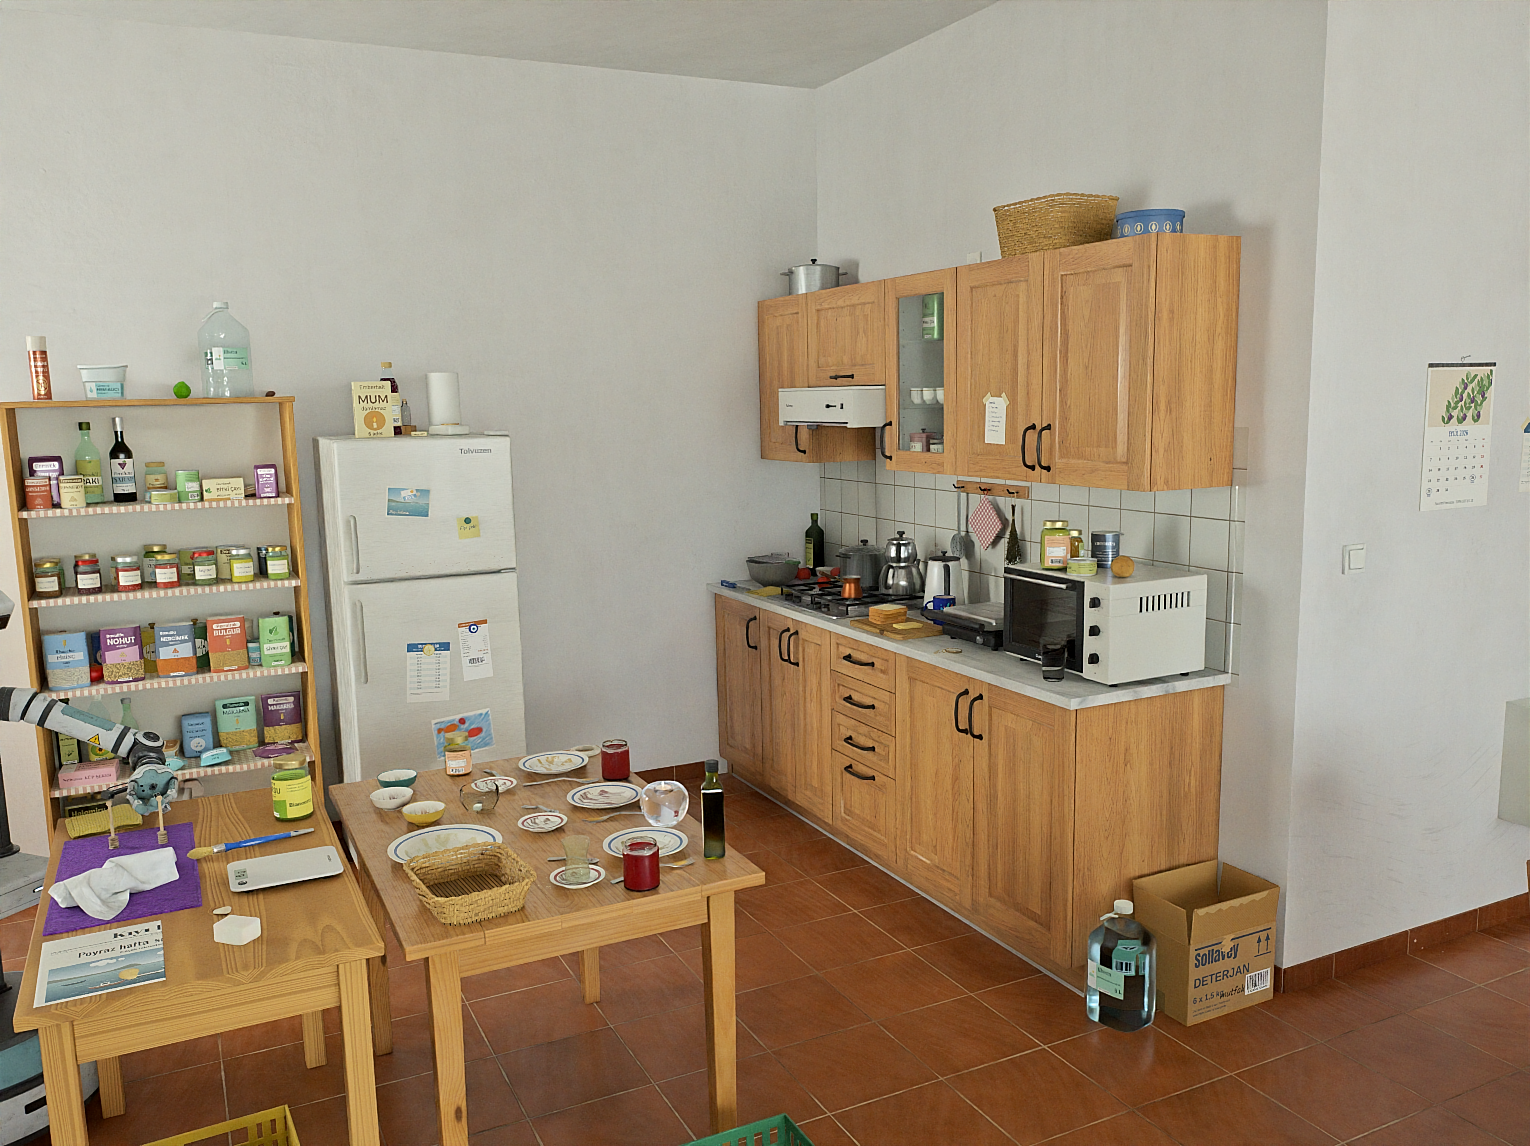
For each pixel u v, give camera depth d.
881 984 3.639
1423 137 3.341
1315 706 3.444
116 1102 3.044
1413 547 3.542
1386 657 3.551
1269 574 3.447
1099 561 3.700
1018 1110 2.990
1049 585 3.542
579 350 5.141
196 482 4.308
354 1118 2.304
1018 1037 3.325
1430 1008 3.431
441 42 4.624
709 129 5.268
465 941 2.324
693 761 5.625
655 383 5.308
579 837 2.827
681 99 5.196
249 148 4.496
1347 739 3.522
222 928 2.260
